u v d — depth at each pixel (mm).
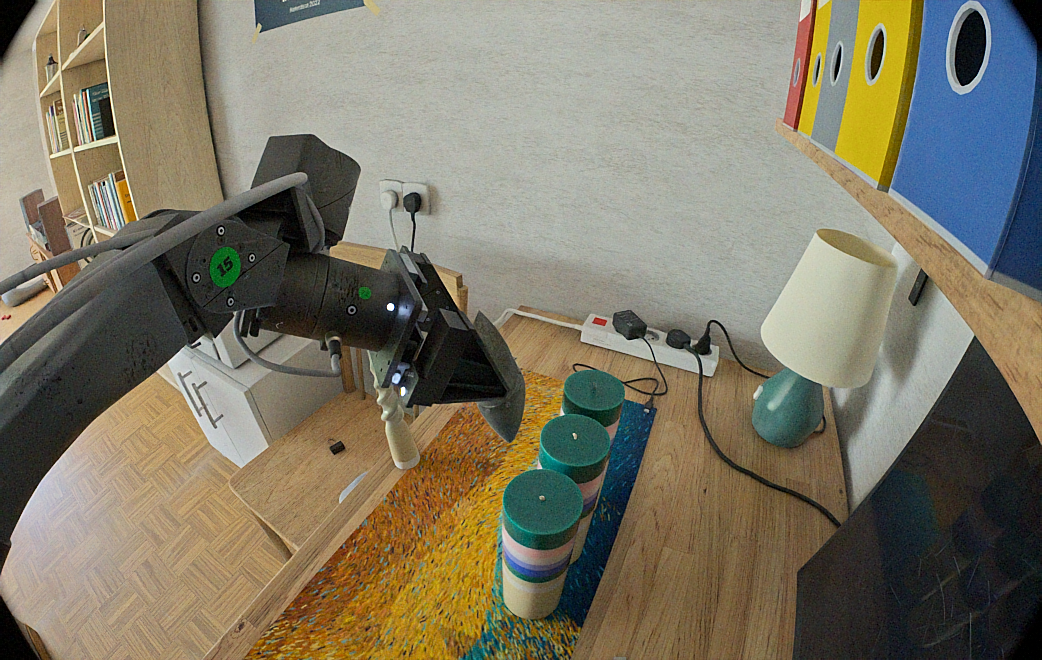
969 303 88
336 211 274
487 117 804
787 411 592
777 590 427
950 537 161
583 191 807
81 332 119
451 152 877
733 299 786
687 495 559
